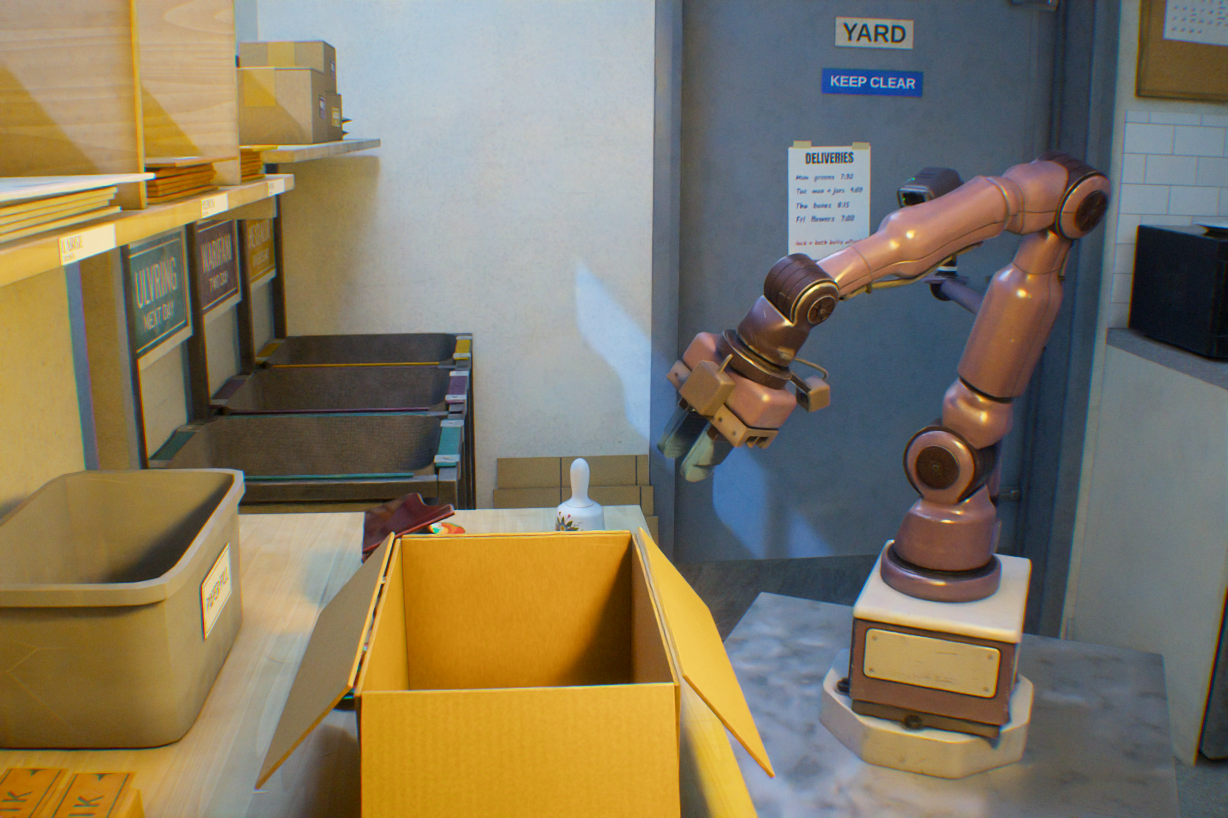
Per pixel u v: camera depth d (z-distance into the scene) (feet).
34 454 3.784
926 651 3.570
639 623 2.836
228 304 6.389
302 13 7.576
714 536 9.405
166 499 3.492
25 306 3.725
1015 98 8.789
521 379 8.373
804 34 8.494
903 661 3.610
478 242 8.097
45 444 3.885
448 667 3.044
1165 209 8.586
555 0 7.746
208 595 3.012
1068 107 8.621
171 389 5.510
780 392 3.008
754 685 4.257
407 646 3.018
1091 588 9.075
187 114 3.318
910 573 3.706
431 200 7.988
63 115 2.366
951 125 8.787
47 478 3.895
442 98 7.825
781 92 8.583
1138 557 8.352
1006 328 3.394
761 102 8.586
